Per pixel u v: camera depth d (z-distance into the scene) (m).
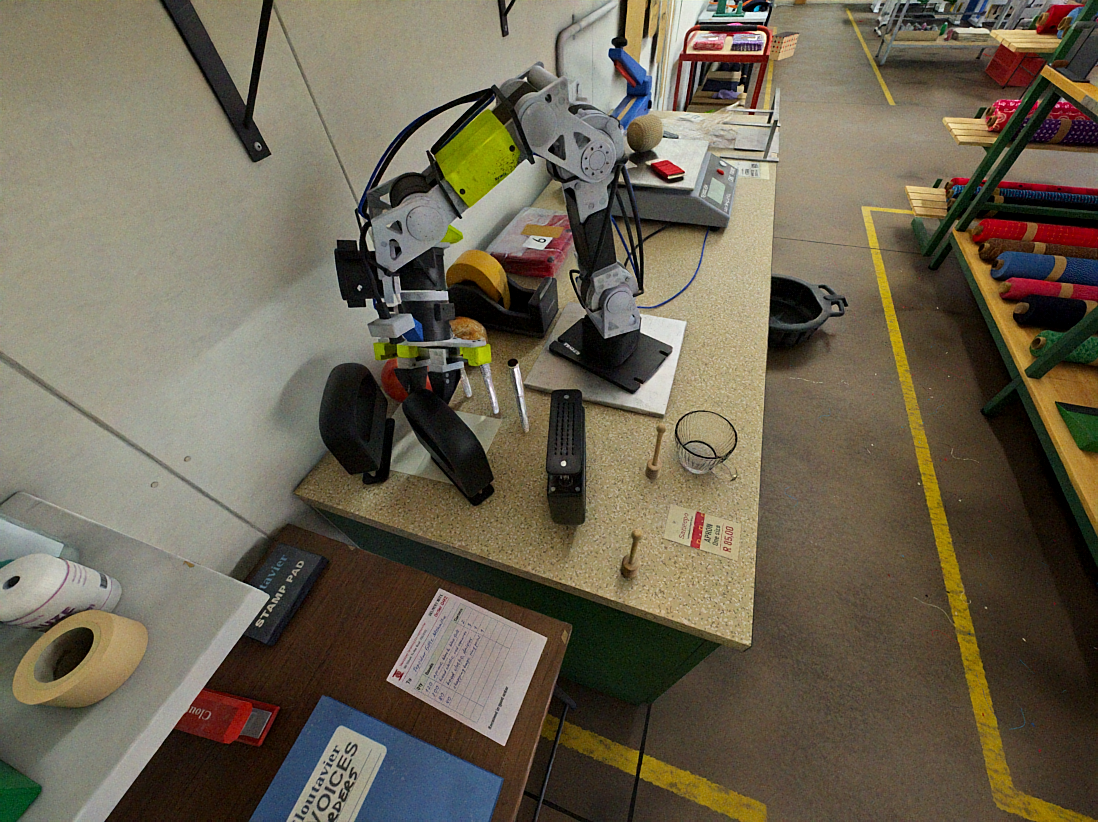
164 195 0.385
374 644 0.480
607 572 0.501
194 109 0.392
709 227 0.992
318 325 0.576
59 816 0.210
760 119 1.486
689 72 3.600
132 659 0.249
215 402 0.469
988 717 1.102
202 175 0.410
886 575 1.340
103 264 0.357
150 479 0.425
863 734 1.091
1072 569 1.327
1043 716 1.098
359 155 0.579
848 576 1.343
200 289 0.430
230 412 0.488
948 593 1.298
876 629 1.244
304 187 0.513
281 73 0.458
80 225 0.338
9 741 0.231
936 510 1.471
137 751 0.231
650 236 0.992
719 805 1.018
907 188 2.564
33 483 0.346
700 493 0.562
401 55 0.609
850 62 5.302
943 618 1.255
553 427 0.463
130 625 0.255
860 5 7.831
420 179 0.446
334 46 0.509
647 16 1.870
